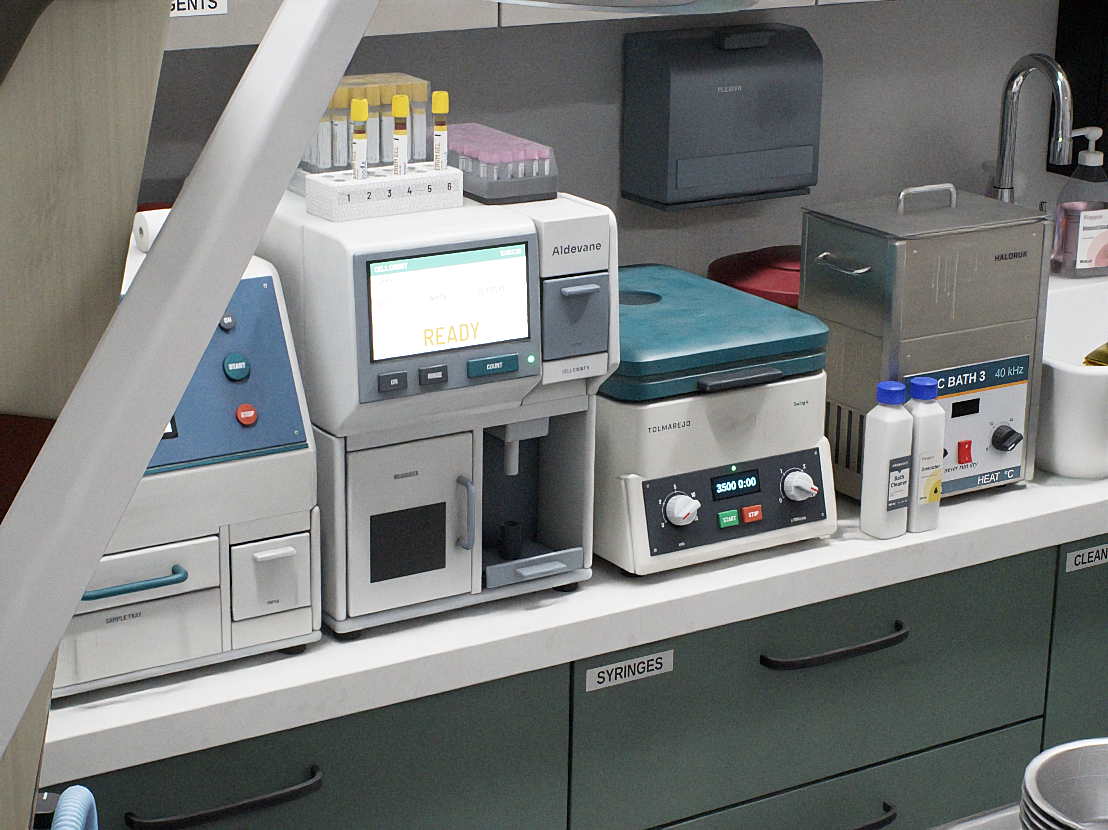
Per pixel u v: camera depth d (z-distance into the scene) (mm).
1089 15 3309
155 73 873
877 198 2765
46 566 763
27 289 867
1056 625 2804
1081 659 2845
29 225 861
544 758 2424
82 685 2149
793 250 2973
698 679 2513
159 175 2666
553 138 2945
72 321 880
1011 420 2746
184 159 2678
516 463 2408
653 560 2461
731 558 2552
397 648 2296
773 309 2589
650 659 2468
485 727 2372
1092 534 2767
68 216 869
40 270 868
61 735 2093
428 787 2352
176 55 2640
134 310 832
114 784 2153
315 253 2215
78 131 862
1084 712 2873
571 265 2291
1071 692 2850
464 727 2357
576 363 2321
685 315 2557
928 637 2689
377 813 2325
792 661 2538
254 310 2212
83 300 881
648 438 2443
